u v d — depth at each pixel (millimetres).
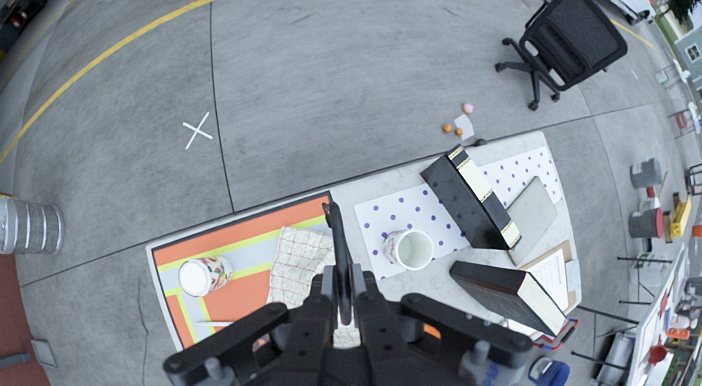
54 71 1275
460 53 1507
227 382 64
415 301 98
